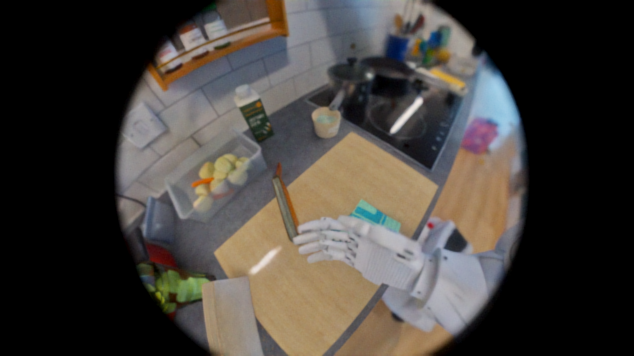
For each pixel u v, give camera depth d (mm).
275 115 532
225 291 187
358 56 689
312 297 248
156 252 230
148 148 294
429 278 133
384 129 463
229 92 385
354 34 572
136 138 255
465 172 1410
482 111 2037
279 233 313
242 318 195
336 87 490
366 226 145
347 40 570
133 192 306
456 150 420
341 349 758
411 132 455
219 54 260
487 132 1278
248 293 242
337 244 212
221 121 418
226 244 301
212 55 251
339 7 432
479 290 99
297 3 339
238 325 179
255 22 309
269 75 442
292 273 271
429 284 131
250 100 347
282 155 429
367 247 180
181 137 351
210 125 399
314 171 392
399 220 316
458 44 938
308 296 249
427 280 133
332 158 412
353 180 374
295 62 477
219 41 254
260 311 235
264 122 415
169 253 262
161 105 271
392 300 666
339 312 233
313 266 277
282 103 551
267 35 303
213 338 138
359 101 518
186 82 287
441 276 121
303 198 353
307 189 365
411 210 326
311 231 195
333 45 539
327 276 267
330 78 486
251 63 377
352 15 493
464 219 1154
